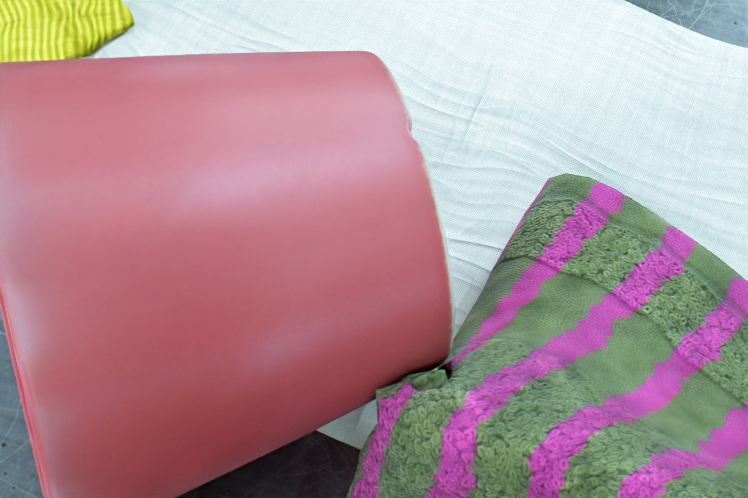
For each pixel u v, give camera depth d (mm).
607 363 478
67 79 446
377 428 463
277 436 453
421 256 450
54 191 421
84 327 416
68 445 419
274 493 495
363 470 468
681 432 470
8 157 423
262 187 437
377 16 580
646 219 515
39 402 413
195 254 427
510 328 482
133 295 420
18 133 428
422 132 557
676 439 465
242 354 432
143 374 422
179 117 441
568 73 570
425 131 557
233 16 578
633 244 507
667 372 485
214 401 433
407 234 448
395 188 448
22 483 494
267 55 472
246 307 431
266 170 439
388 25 578
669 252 509
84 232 420
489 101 563
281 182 439
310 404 450
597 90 566
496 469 442
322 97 456
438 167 550
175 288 424
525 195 546
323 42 574
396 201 448
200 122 442
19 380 503
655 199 546
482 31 578
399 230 447
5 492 493
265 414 443
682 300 501
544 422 445
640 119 561
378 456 458
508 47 574
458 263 533
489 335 482
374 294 445
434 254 451
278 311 434
